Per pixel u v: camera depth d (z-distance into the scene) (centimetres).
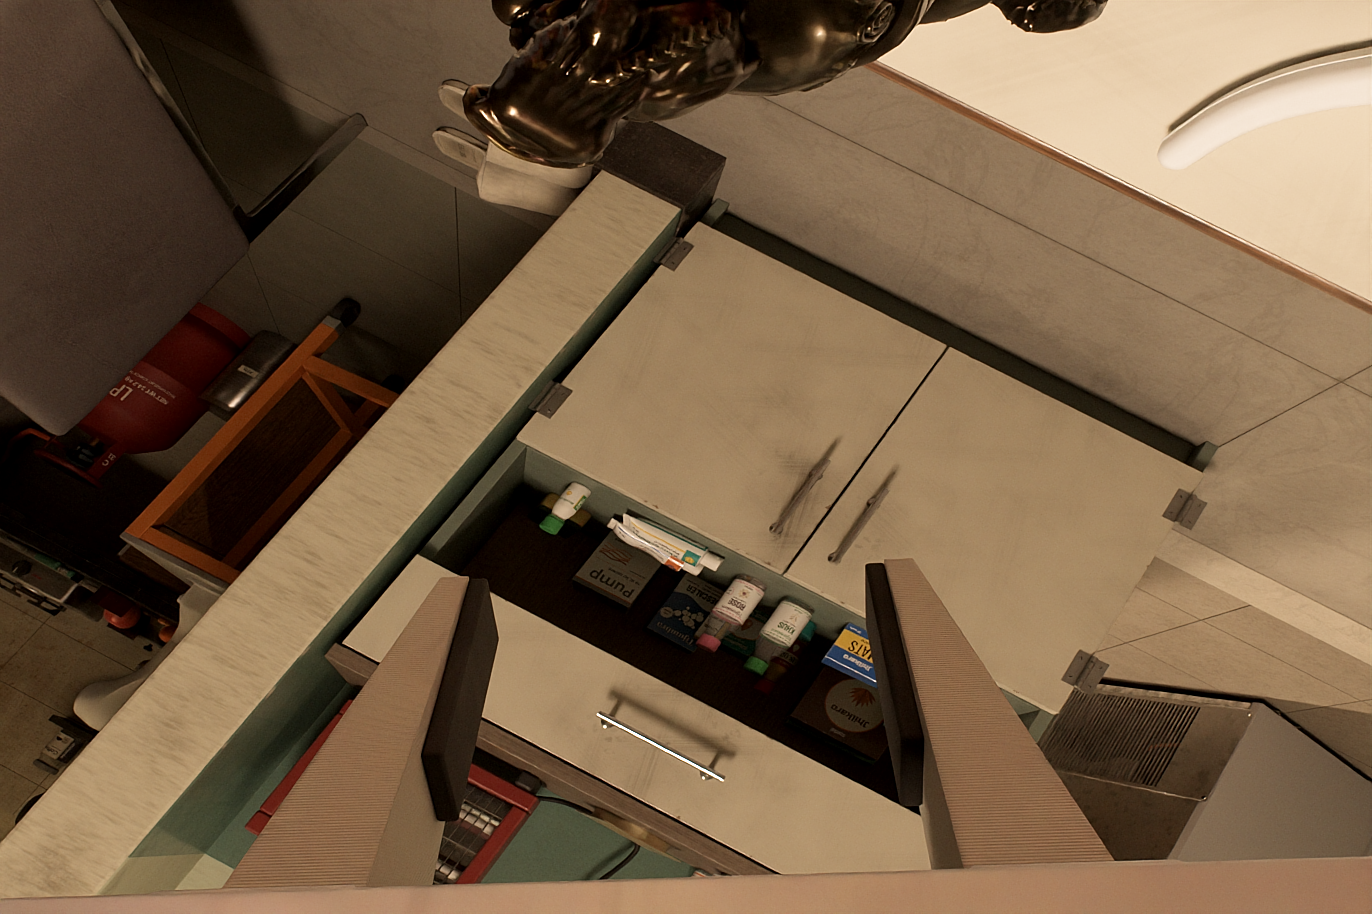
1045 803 11.4
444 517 175.5
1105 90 30.3
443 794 13.2
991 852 10.9
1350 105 26.0
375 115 219.8
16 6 150.2
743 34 18.8
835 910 7.7
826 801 163.4
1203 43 27.7
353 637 163.6
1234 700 272.2
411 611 165.4
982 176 157.7
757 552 172.7
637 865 190.7
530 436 174.4
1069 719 295.9
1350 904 7.6
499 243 242.4
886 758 197.4
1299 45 26.6
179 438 381.0
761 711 197.7
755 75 19.8
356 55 204.4
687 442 176.5
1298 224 31.2
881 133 159.6
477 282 264.6
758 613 193.1
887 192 169.9
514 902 7.9
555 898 8.0
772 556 172.7
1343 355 155.5
